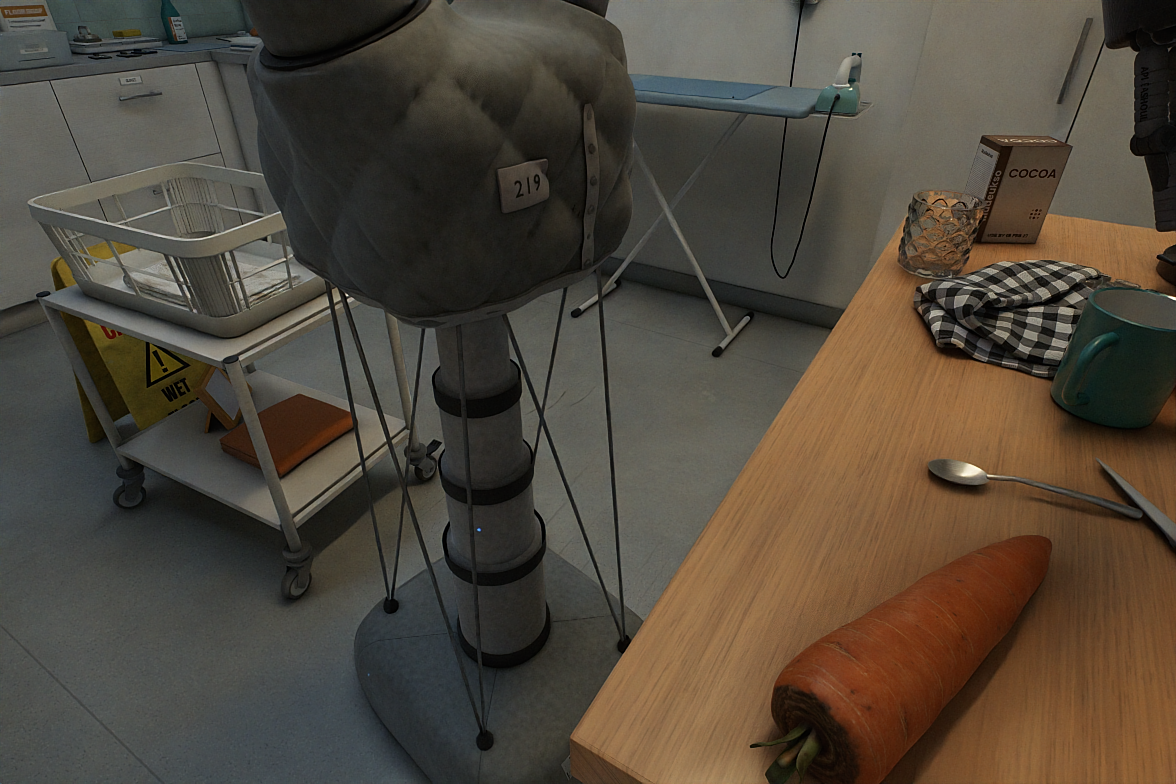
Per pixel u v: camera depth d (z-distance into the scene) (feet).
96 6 9.873
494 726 3.567
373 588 5.096
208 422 5.634
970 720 1.123
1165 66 1.118
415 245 2.011
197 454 5.441
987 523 1.514
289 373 7.752
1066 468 1.676
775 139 7.925
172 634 4.753
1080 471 1.666
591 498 5.939
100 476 6.213
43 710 4.274
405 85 1.806
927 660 1.026
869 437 1.787
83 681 4.445
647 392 7.389
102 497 5.969
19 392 7.427
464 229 2.036
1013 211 2.917
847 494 1.597
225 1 11.382
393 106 1.816
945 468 1.663
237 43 9.422
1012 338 2.113
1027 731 1.106
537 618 3.841
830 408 1.902
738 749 1.083
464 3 2.284
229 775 3.930
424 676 3.817
